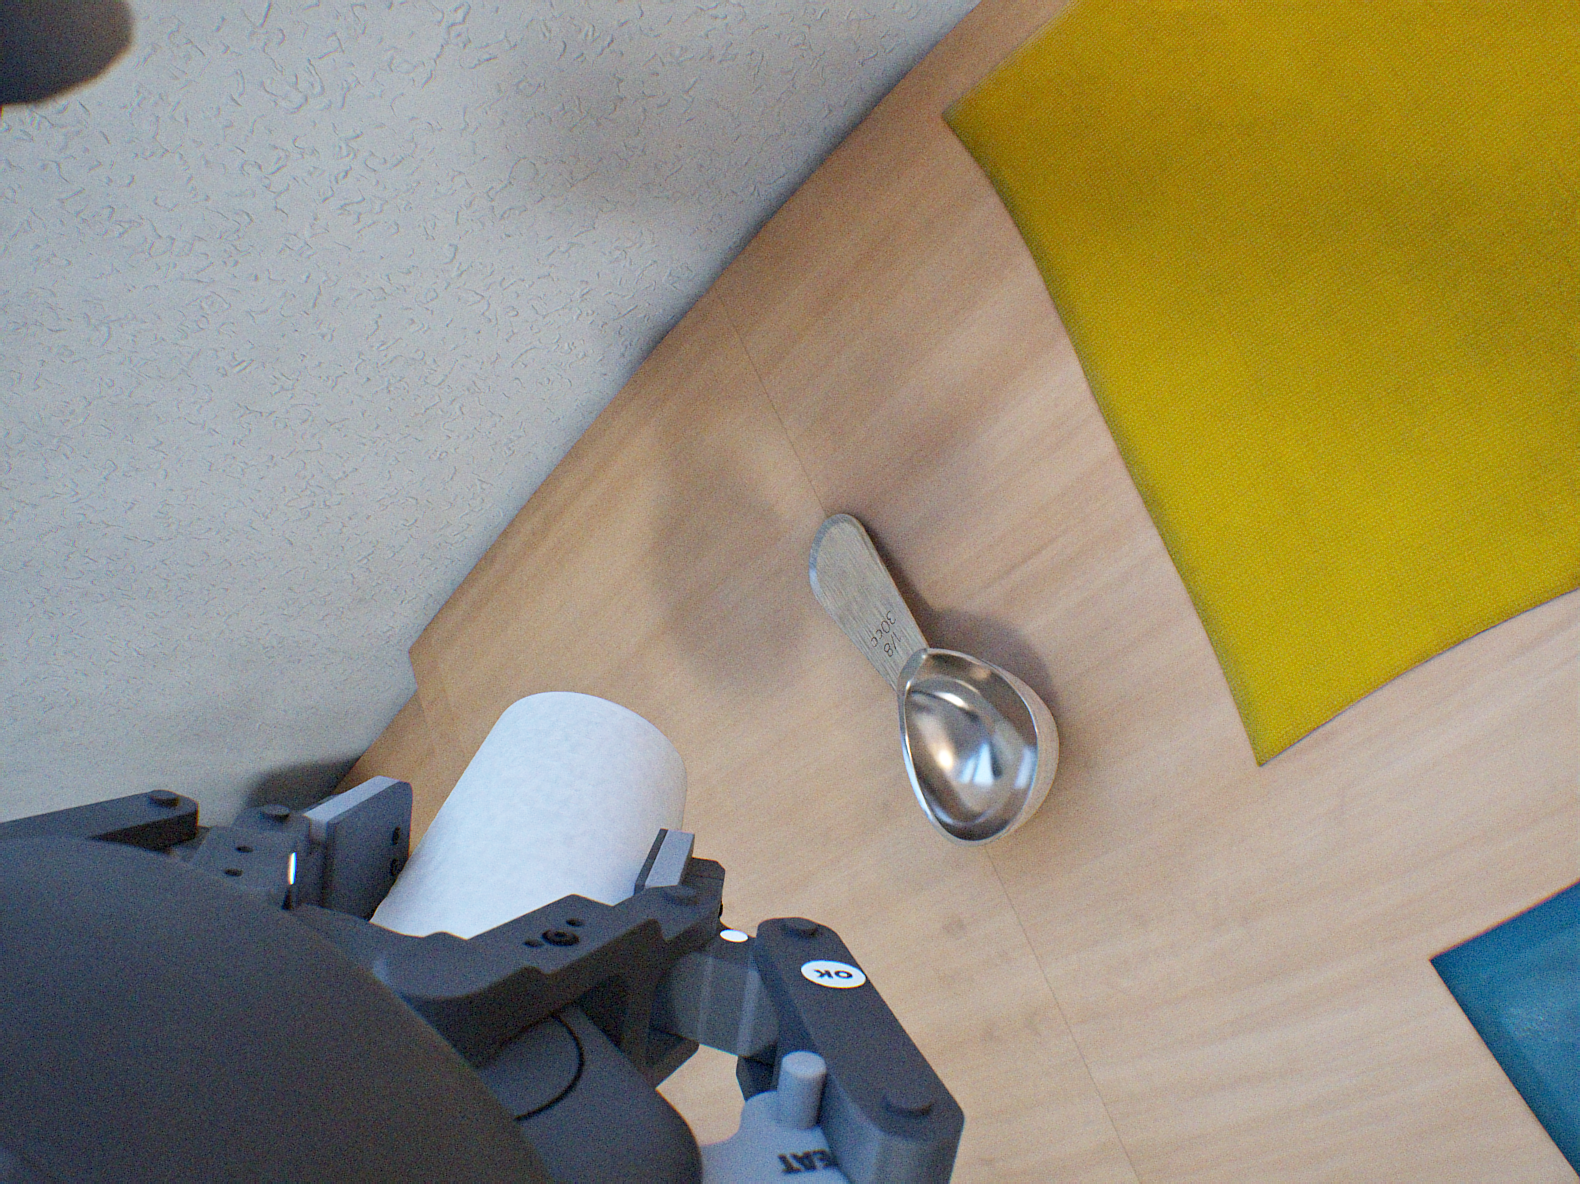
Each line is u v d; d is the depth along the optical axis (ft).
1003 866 0.938
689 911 0.453
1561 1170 0.584
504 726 0.689
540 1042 0.308
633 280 1.199
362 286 1.009
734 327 1.192
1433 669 0.677
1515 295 0.626
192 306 0.913
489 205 0.991
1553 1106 0.589
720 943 0.459
